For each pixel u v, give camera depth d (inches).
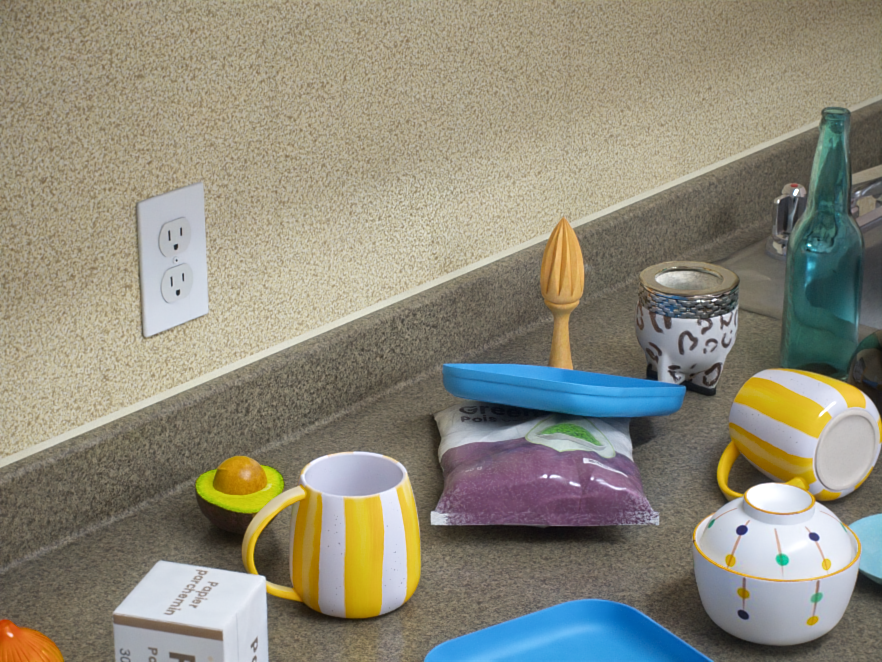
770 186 95.63
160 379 70.96
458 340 81.26
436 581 66.10
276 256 73.75
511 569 66.79
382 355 78.06
